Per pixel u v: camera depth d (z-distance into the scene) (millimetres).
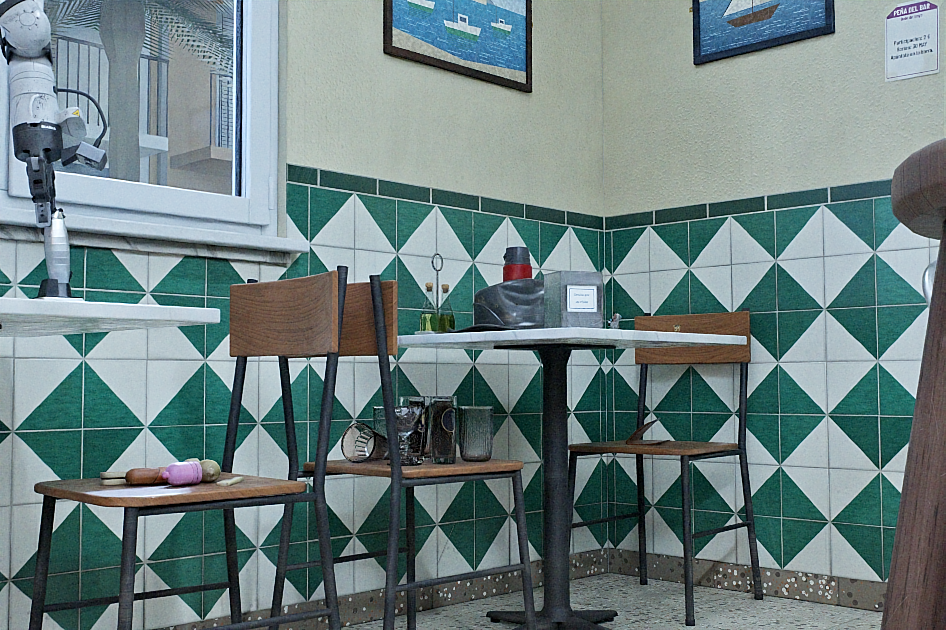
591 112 3687
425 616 2970
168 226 2465
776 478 3231
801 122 3221
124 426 2432
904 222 596
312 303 2084
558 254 3530
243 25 2759
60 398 2331
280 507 2719
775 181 3272
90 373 2381
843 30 3141
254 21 2744
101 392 2397
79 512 2350
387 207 3016
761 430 3271
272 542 2698
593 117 3694
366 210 2961
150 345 2486
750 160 3333
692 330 3350
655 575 3511
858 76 3104
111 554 2397
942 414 554
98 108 1816
